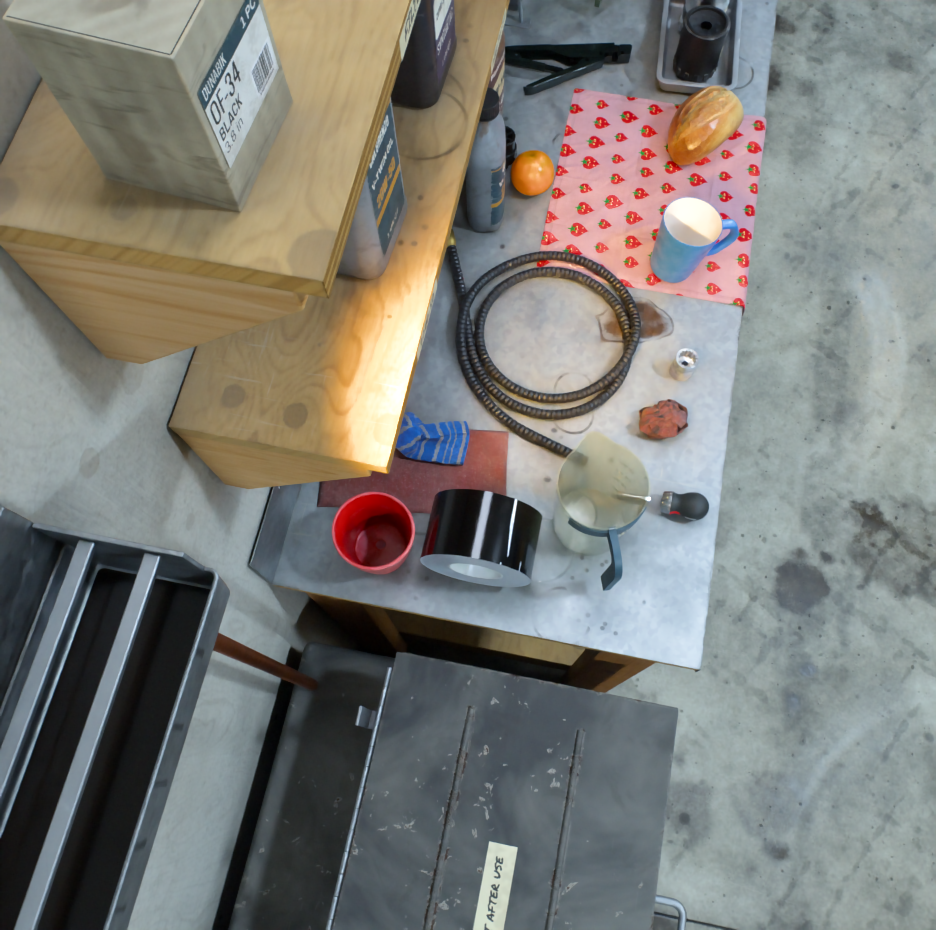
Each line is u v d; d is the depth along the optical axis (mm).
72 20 371
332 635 1618
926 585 2056
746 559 2077
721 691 1971
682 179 1364
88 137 441
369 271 781
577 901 1008
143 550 566
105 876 577
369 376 765
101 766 601
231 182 446
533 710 1081
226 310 510
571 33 1468
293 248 459
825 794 1896
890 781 1905
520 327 1274
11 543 550
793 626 2022
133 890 562
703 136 1315
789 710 1957
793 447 2176
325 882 1164
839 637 2013
